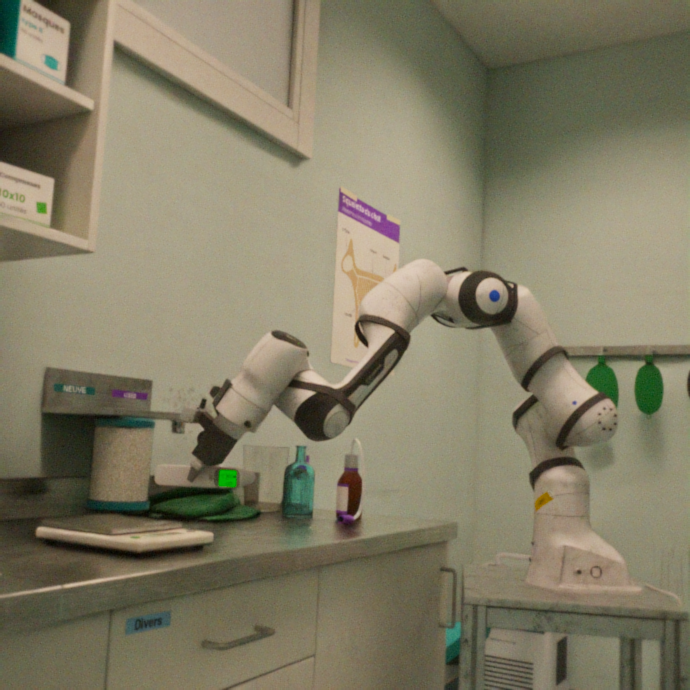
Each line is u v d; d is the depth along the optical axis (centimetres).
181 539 124.5
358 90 283.2
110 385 179.1
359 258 281.5
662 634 143.3
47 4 153.0
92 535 121.7
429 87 336.3
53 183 145.8
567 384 161.5
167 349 197.3
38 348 164.4
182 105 203.5
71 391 169.6
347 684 153.5
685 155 346.4
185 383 202.7
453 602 189.5
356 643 156.7
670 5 332.5
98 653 100.6
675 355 338.4
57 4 151.5
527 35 362.1
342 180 272.5
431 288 154.9
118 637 103.5
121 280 184.5
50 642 94.3
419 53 328.2
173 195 200.0
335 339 266.4
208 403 210.3
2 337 157.2
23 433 161.0
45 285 166.2
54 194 145.3
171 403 198.2
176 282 200.5
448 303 158.7
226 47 217.7
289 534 154.6
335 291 266.9
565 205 369.5
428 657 185.5
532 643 308.2
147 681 107.8
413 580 179.3
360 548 154.6
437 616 190.2
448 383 348.6
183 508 171.1
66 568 105.2
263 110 228.2
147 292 191.7
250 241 227.2
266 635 124.4
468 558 365.3
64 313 170.3
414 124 322.9
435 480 335.0
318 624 144.9
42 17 138.4
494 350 377.5
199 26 208.1
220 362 214.8
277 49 238.6
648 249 349.1
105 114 143.2
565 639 321.4
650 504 335.9
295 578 138.8
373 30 293.7
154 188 194.3
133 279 187.8
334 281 266.6
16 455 159.5
